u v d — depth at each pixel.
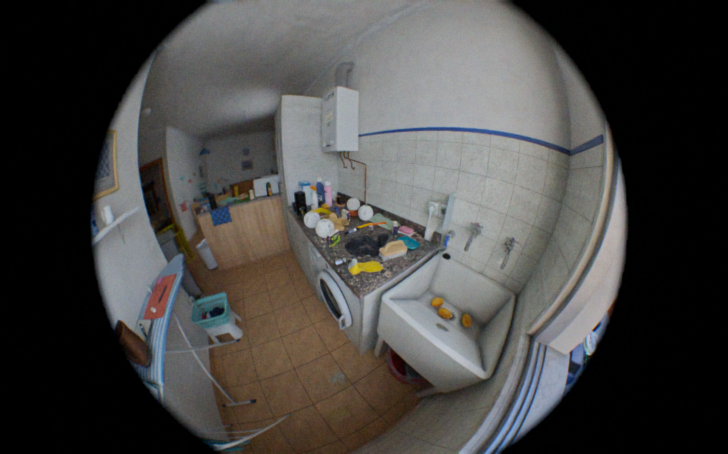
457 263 0.769
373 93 0.963
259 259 2.016
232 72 0.844
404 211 1.068
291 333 1.081
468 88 0.458
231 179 4.495
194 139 2.434
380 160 1.129
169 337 0.269
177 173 1.761
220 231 1.538
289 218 1.704
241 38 0.401
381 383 0.723
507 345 0.280
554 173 0.268
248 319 1.109
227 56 0.538
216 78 0.787
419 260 0.762
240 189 3.938
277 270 1.844
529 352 0.153
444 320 0.720
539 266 0.362
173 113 0.821
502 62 0.235
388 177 1.110
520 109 0.302
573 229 0.157
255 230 1.864
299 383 0.679
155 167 1.933
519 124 0.340
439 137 0.703
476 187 0.620
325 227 0.879
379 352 0.864
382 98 0.917
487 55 0.270
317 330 1.147
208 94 1.013
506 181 0.483
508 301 0.480
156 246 0.457
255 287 1.516
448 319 0.720
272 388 0.583
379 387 0.694
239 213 1.653
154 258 0.408
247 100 1.775
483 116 0.469
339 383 0.723
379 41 0.682
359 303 0.679
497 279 0.587
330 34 0.702
